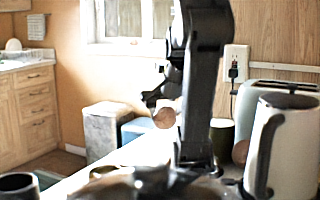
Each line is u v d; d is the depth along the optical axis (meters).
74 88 3.000
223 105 1.142
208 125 0.619
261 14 1.003
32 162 2.981
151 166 0.351
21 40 3.250
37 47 3.143
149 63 2.531
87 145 2.615
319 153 0.599
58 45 2.986
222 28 0.503
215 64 0.543
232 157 0.799
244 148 0.774
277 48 1.003
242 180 0.668
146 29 2.596
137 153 0.849
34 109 2.924
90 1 2.748
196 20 0.499
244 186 0.655
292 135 0.561
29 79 2.841
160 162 0.362
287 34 0.976
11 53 2.991
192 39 0.509
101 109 2.514
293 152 0.565
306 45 0.954
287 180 0.574
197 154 0.656
